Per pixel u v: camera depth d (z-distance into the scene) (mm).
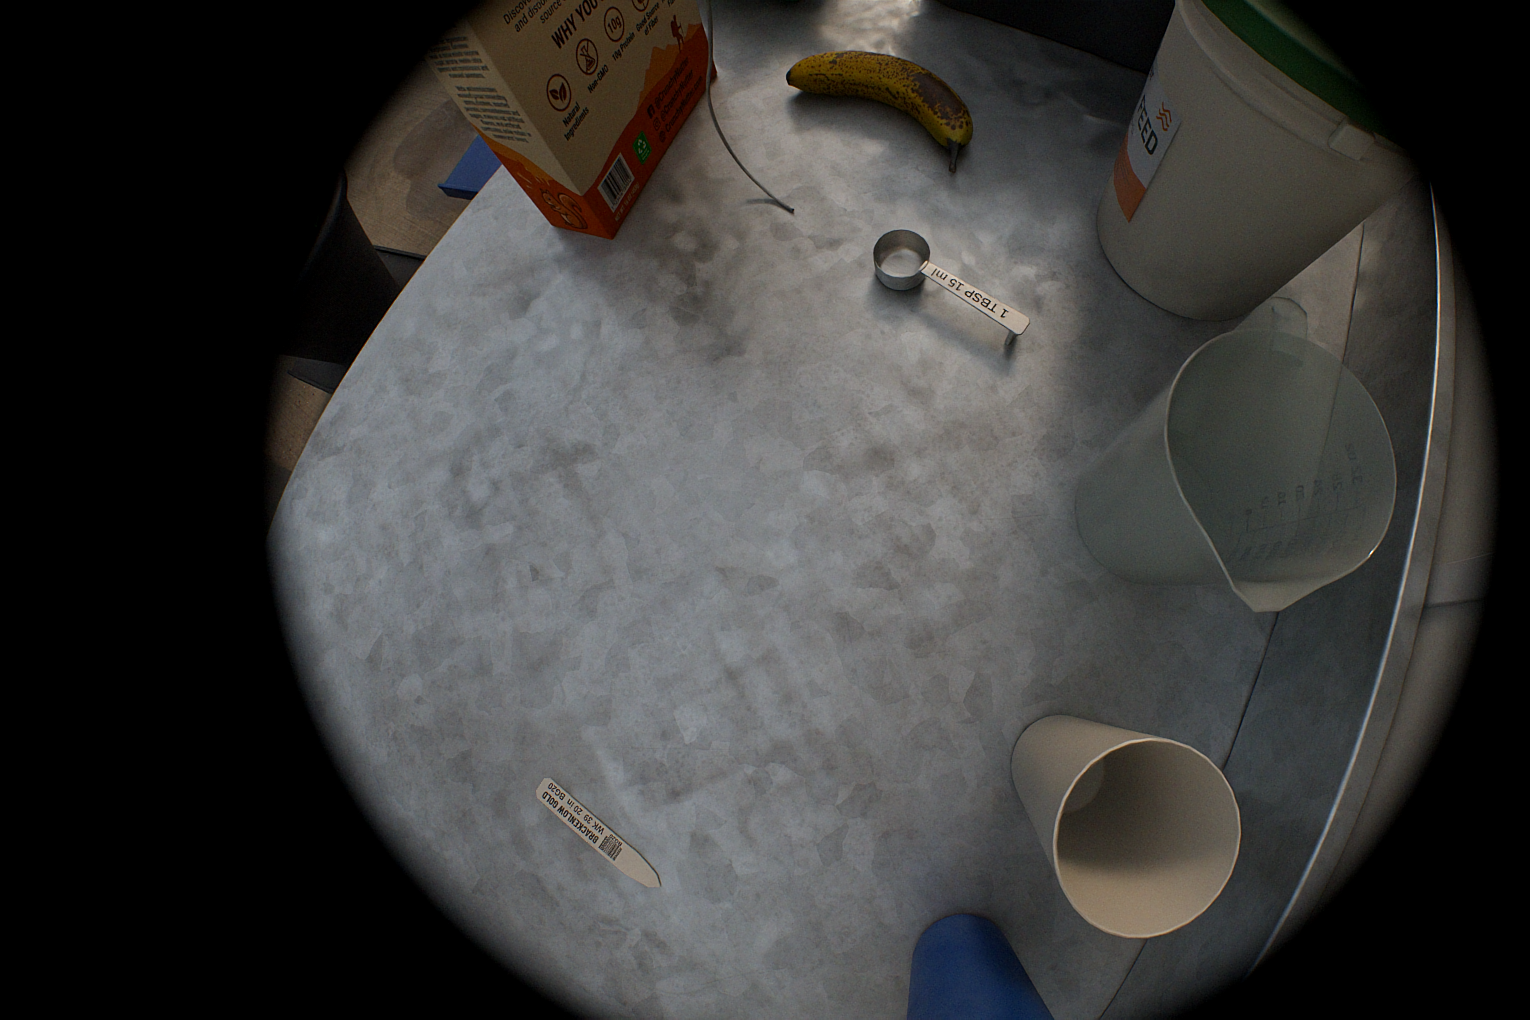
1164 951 264
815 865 302
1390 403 306
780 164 433
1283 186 254
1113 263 398
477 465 369
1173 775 238
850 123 444
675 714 325
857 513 357
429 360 393
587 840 304
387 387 388
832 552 350
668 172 434
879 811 310
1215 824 207
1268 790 264
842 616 340
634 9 339
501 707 326
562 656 335
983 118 444
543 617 341
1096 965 282
